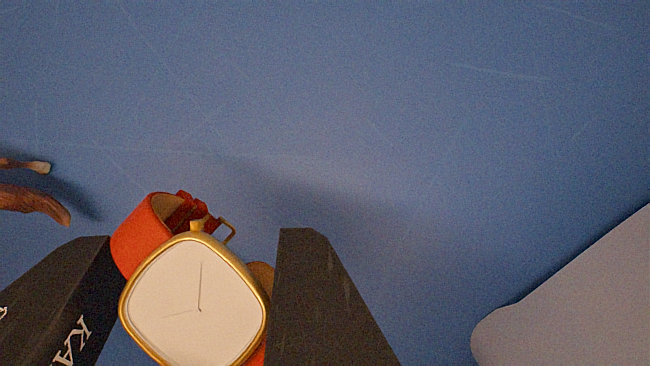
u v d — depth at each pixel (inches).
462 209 13.33
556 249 13.21
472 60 13.37
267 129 13.57
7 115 13.89
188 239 4.51
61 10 13.86
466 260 13.30
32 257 13.80
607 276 10.63
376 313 13.39
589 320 9.64
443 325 13.31
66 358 4.22
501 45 13.34
